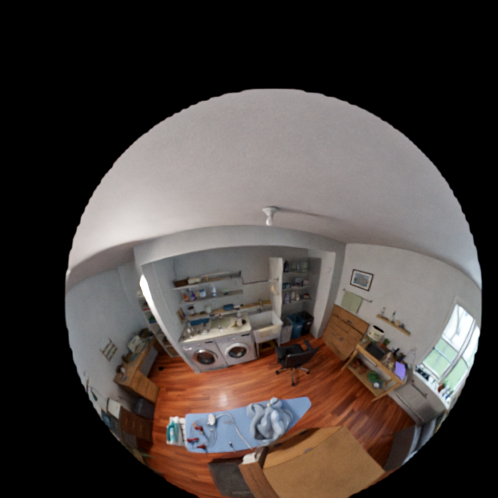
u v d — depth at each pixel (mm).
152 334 1297
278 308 1914
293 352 1616
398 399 534
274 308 2133
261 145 101
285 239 1146
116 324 569
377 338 1141
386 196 164
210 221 659
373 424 475
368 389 1048
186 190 215
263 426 411
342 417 793
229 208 504
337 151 83
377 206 265
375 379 987
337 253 1571
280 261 1505
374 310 1291
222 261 1639
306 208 531
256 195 392
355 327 1624
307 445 247
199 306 1769
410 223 207
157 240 585
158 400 682
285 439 559
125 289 856
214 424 417
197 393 1114
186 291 1555
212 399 1096
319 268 2007
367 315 1425
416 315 625
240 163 165
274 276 1840
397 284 881
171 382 1109
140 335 1064
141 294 955
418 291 587
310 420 872
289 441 446
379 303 1197
